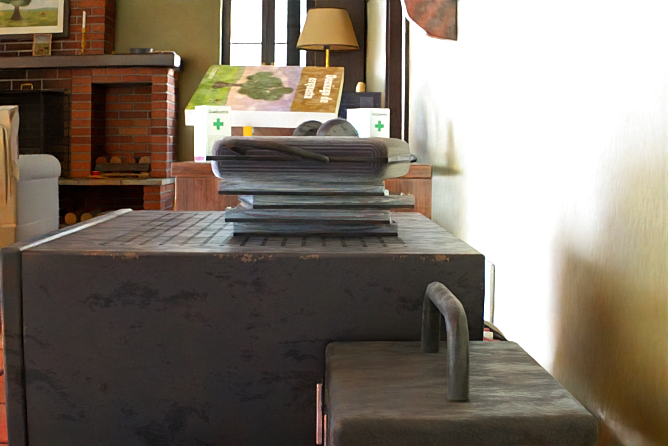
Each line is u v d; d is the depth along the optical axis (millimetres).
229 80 2326
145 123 8598
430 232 835
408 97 2955
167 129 8097
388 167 782
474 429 463
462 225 1761
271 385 671
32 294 663
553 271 1036
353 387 527
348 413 474
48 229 5450
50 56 7932
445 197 2021
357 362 589
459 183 1805
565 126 984
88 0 8179
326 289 667
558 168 1016
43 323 665
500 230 1367
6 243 4844
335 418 471
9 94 8516
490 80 1453
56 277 663
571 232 959
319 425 554
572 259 954
